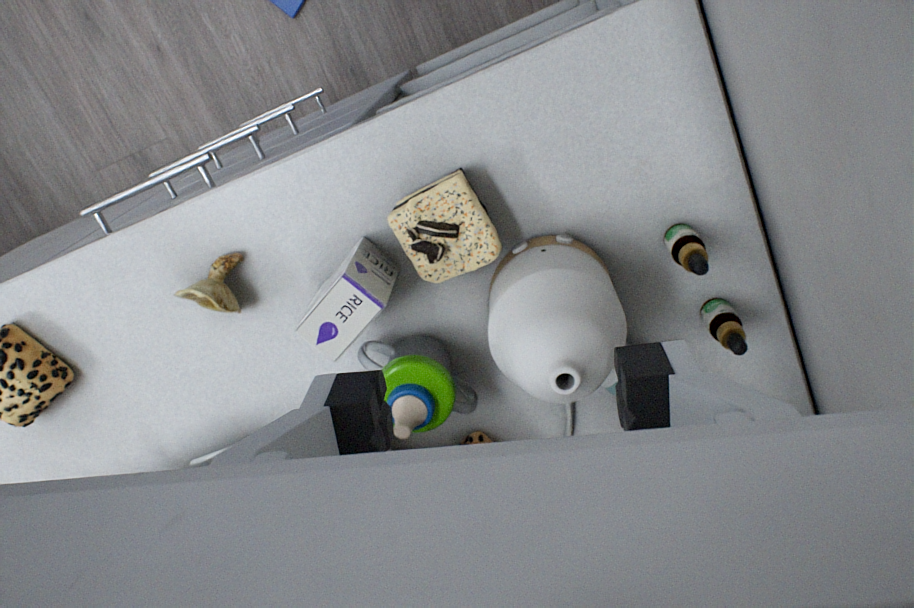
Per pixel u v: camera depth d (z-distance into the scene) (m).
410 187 0.674
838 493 0.093
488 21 1.462
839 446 0.102
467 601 0.085
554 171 0.662
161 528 0.105
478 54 1.129
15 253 1.354
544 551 0.091
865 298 0.483
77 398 0.776
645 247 0.684
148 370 0.759
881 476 0.095
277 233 0.697
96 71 1.536
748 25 0.515
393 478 0.109
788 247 0.628
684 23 0.611
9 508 0.115
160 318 0.737
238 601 0.090
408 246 0.653
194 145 1.584
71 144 1.597
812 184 0.504
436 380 0.661
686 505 0.095
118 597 0.094
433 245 0.643
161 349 0.750
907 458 0.098
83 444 0.798
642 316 0.710
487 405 0.755
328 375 0.163
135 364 0.758
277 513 0.105
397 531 0.098
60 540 0.106
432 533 0.097
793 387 0.730
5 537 0.108
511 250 0.682
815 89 0.435
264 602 0.089
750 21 0.508
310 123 1.168
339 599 0.088
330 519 0.102
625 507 0.096
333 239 0.697
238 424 0.778
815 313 0.620
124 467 0.806
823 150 0.459
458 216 0.641
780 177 0.574
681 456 0.104
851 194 0.440
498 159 0.661
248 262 0.710
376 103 0.998
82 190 1.634
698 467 0.102
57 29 1.509
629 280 0.697
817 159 0.476
